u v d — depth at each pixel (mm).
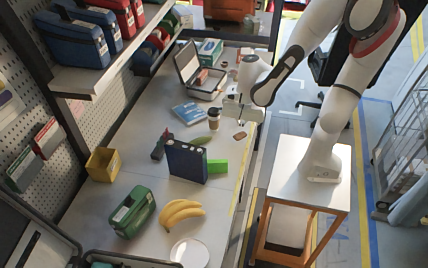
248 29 1807
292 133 2735
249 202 2283
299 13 4169
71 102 1071
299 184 1278
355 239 2097
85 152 1171
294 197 1237
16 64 825
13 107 827
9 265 656
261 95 1005
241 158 1280
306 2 4524
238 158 1280
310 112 2916
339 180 1279
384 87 3206
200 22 2001
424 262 1994
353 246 2065
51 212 1092
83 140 1140
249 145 1325
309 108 2953
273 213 1823
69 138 1091
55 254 785
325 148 1152
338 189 1262
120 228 956
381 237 2107
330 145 1141
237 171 1237
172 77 1639
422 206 1730
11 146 846
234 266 1974
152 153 1258
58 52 898
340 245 2069
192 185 1193
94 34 831
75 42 852
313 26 820
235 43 1846
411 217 1832
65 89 887
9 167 815
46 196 1047
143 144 1327
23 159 858
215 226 1081
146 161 1267
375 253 2034
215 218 1101
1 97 792
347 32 1942
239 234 2118
